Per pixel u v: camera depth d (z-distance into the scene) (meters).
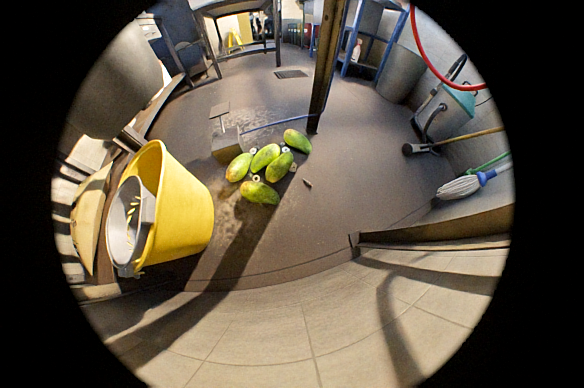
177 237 0.234
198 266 0.367
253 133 0.550
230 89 0.743
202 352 0.076
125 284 0.149
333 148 0.512
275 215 0.426
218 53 1.551
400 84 0.524
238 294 0.311
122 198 0.173
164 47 0.421
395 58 0.388
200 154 0.526
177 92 0.904
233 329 0.141
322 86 0.337
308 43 1.241
